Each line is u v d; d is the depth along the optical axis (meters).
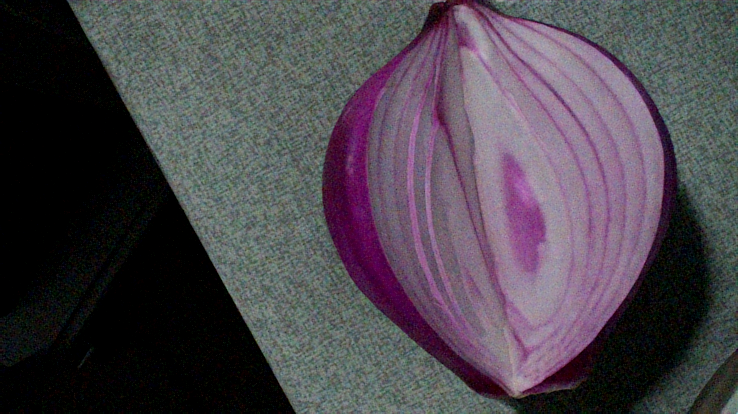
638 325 0.202
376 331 0.202
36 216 0.760
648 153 0.142
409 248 0.145
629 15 0.199
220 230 0.202
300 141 0.200
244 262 0.201
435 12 0.162
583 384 0.202
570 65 0.150
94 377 1.088
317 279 0.201
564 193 0.151
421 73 0.154
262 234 0.201
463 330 0.152
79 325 0.880
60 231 0.855
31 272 0.848
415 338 0.157
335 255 0.201
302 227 0.201
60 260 0.863
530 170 0.155
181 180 0.203
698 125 0.200
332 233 0.160
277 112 0.200
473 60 0.159
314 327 0.202
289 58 0.199
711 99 0.200
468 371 0.155
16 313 0.865
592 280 0.150
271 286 0.201
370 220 0.141
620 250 0.147
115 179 0.860
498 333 0.158
